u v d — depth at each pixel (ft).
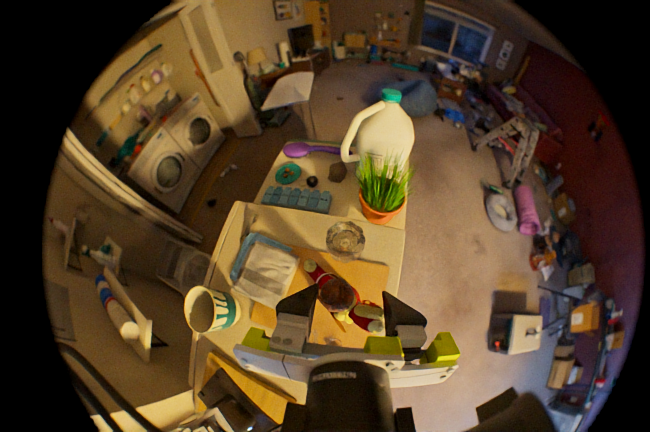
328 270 1.087
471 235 4.337
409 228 4.436
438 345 0.355
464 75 4.830
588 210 2.647
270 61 4.966
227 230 1.215
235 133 6.132
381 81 7.380
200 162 5.168
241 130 5.546
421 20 4.571
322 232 1.179
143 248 2.959
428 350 0.377
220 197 4.987
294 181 1.720
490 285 3.883
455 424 2.730
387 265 1.099
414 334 0.388
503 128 3.665
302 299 0.466
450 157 5.264
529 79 3.750
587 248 2.818
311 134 5.688
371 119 1.101
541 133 4.032
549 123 3.559
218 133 5.461
